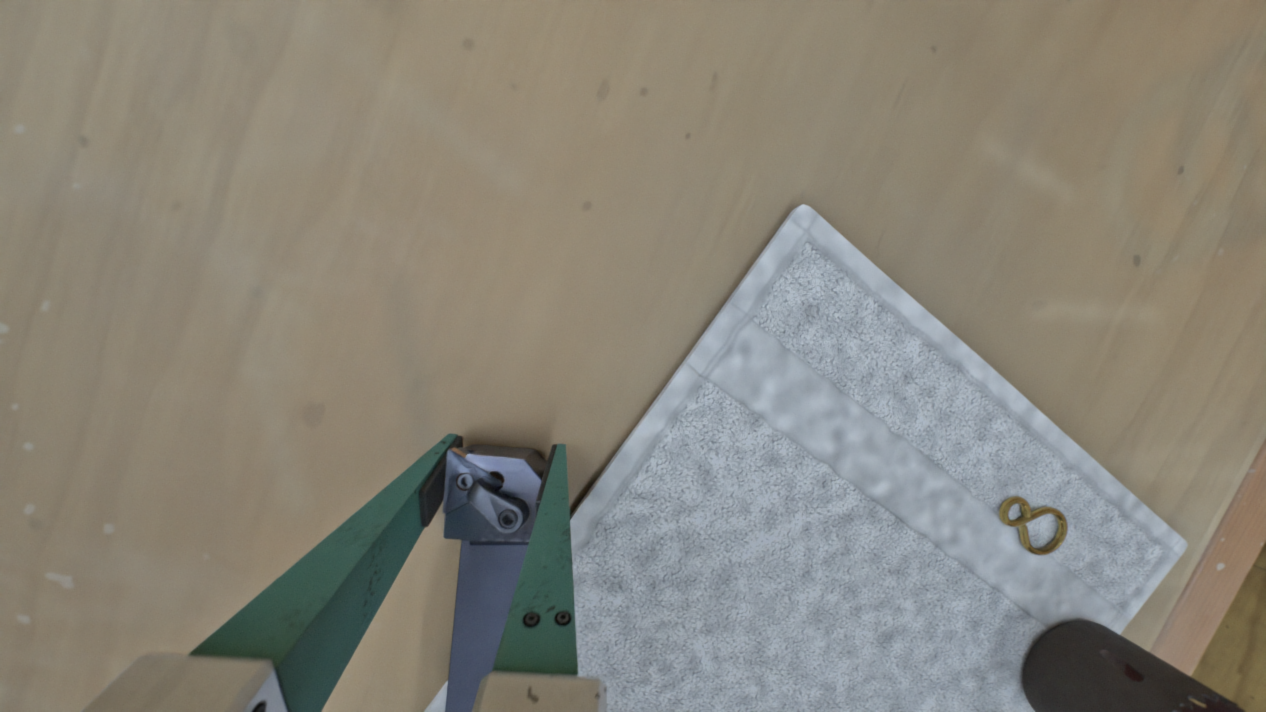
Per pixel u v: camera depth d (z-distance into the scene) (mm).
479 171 153
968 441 193
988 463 196
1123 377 205
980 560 203
